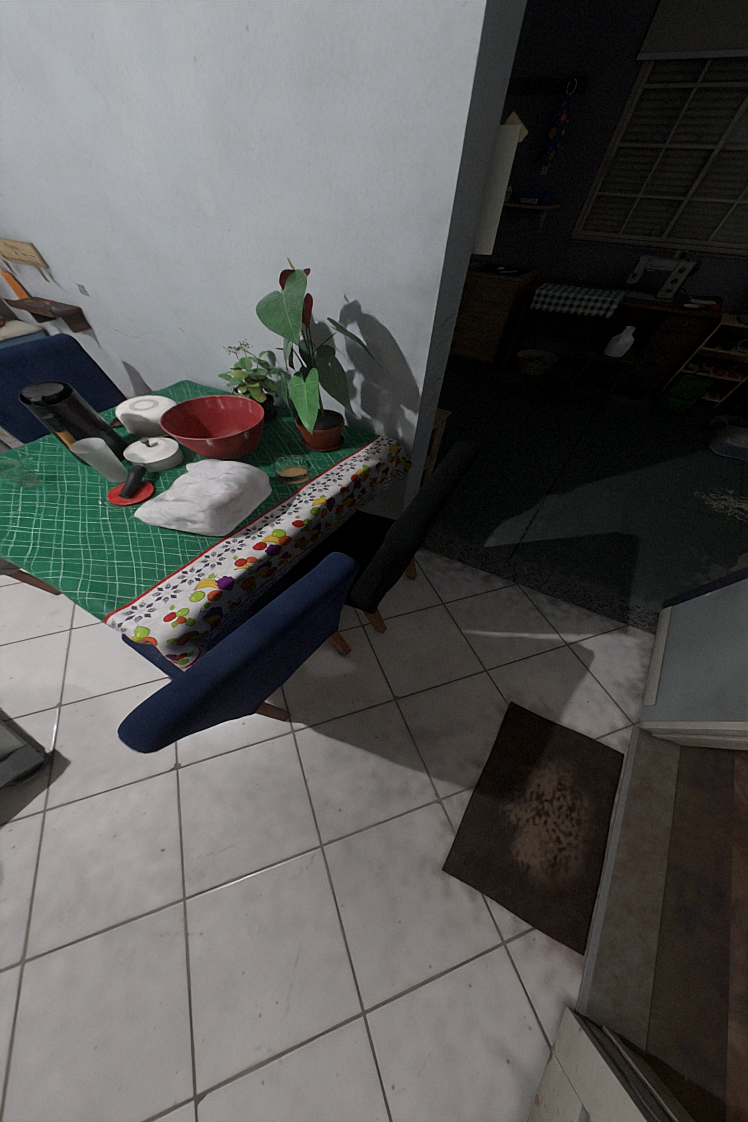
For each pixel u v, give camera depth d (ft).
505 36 1.740
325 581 1.990
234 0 1.858
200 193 2.758
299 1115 2.490
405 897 3.214
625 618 5.140
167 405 3.852
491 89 1.865
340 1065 2.627
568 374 10.536
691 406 9.365
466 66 1.701
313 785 3.758
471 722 4.190
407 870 3.333
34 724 4.099
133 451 3.426
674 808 3.679
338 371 3.023
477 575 5.609
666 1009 2.822
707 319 7.525
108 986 2.852
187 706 1.565
